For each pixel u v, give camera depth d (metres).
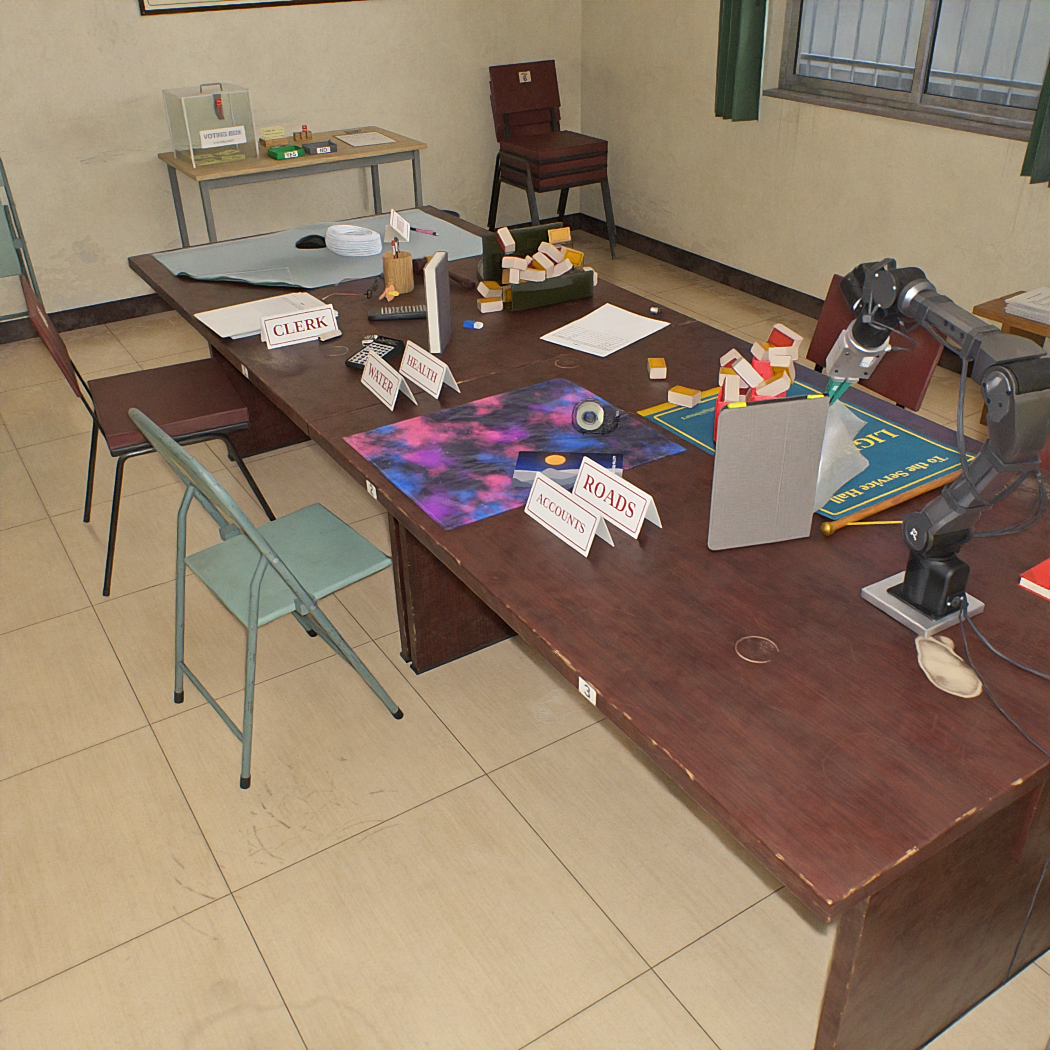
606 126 5.741
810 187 4.645
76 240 4.752
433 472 2.022
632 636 1.564
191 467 1.976
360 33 5.044
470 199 5.759
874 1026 1.603
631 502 1.811
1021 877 1.678
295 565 2.365
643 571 1.714
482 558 1.757
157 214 4.895
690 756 1.343
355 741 2.460
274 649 2.771
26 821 2.264
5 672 2.709
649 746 1.380
